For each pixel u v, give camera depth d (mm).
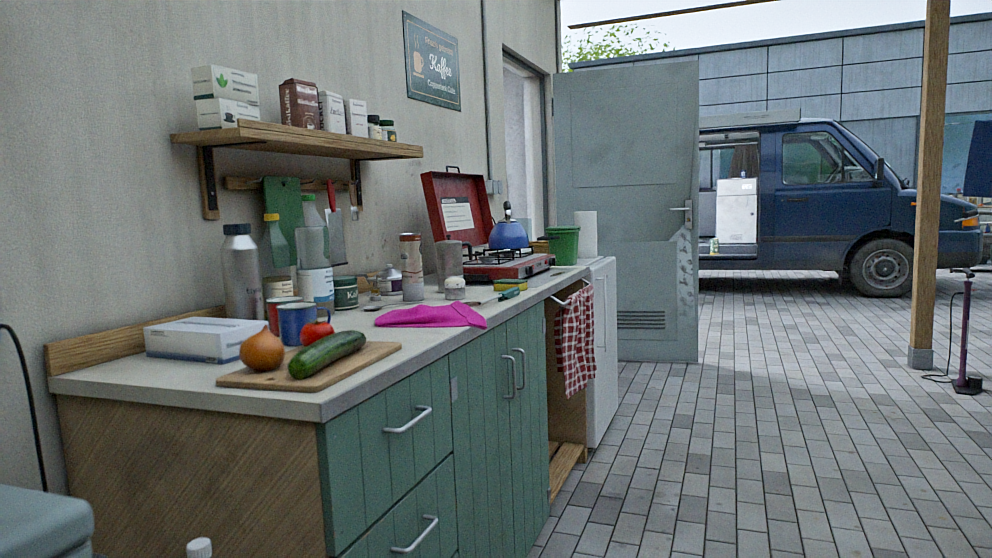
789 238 6515
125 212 1262
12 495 696
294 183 1668
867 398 3341
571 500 2335
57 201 1135
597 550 1997
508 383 1668
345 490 963
